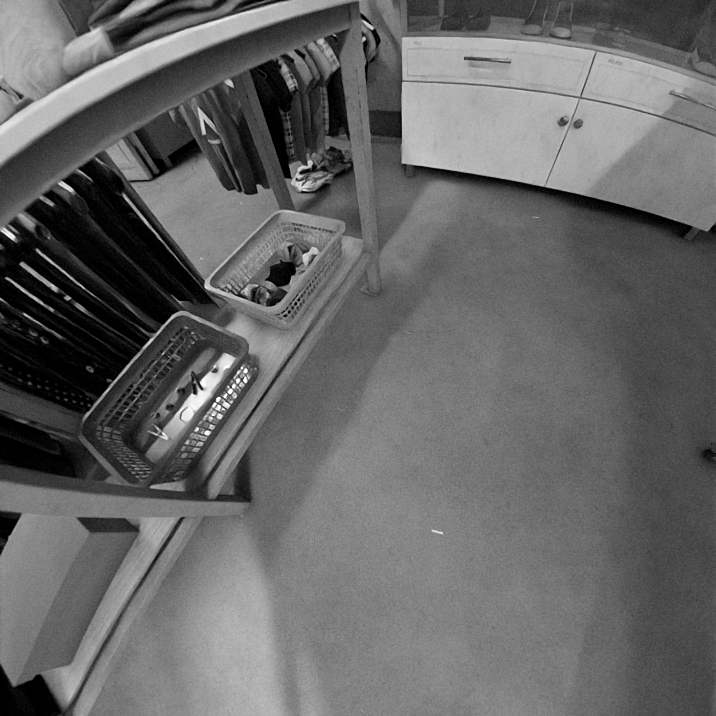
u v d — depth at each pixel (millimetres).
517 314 857
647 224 1007
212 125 806
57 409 451
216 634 534
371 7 1109
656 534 524
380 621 524
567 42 677
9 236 410
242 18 227
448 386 765
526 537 566
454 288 939
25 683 306
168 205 1531
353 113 497
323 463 700
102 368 725
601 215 1057
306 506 653
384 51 1257
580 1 773
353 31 384
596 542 539
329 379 819
